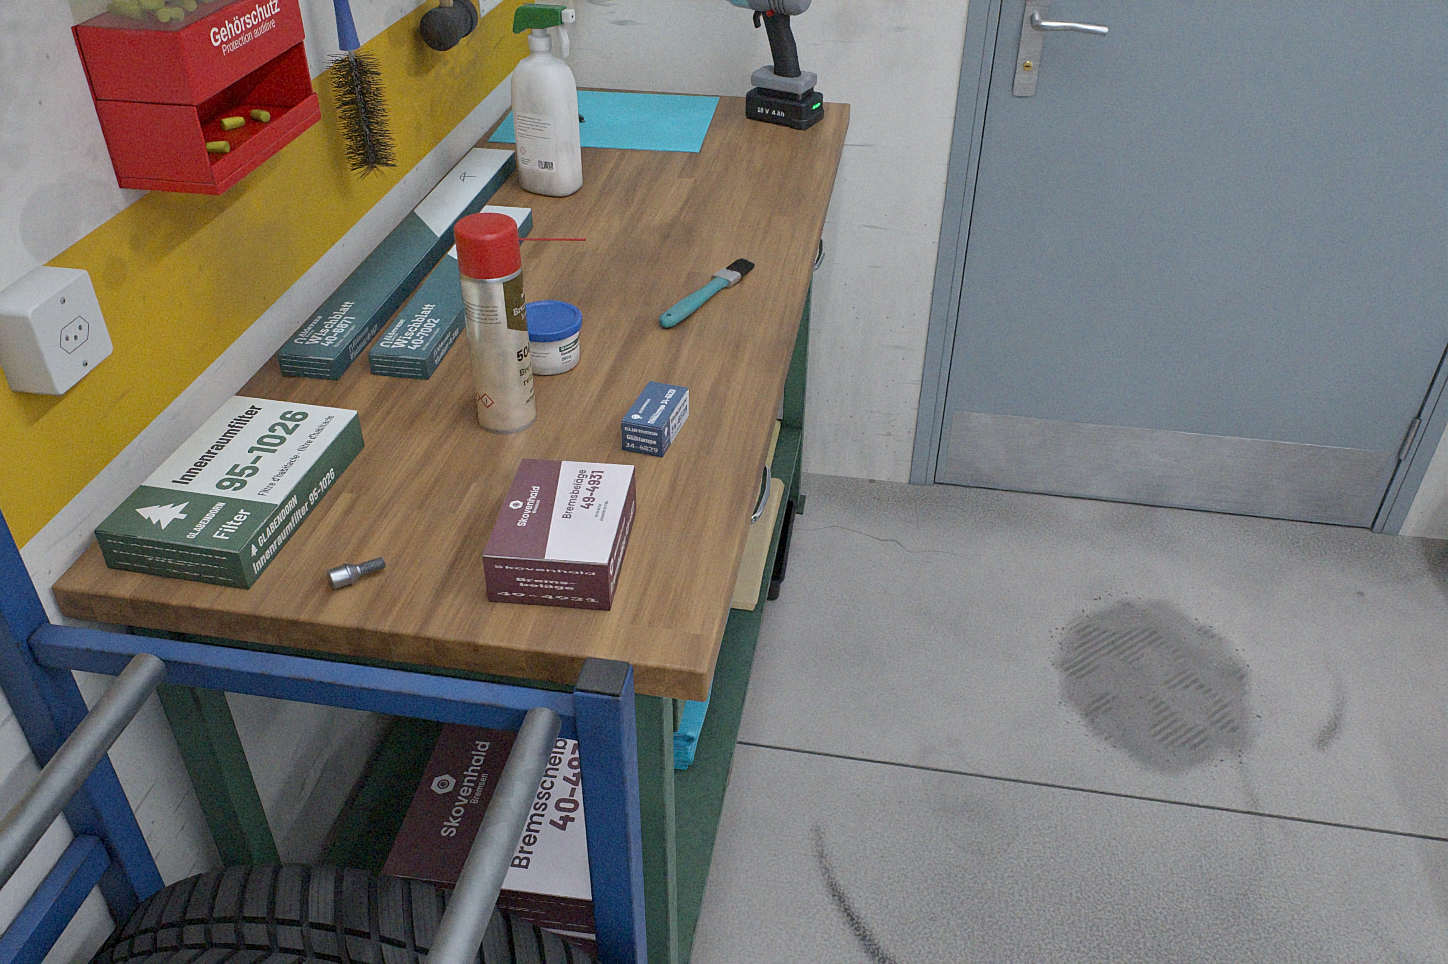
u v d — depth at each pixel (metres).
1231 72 2.129
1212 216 2.284
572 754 1.621
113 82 1.071
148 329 1.203
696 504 1.198
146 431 1.217
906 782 2.047
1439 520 2.576
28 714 1.059
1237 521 2.649
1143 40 2.123
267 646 1.160
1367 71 2.089
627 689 0.930
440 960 0.756
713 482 1.228
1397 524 2.593
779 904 1.851
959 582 2.476
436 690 0.967
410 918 1.005
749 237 1.719
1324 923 1.829
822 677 2.250
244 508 1.112
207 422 1.231
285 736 1.586
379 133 1.515
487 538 1.151
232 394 1.369
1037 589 2.459
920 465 2.720
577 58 2.317
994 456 2.682
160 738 1.300
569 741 1.640
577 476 1.140
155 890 1.244
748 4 2.026
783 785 2.040
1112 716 2.174
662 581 1.101
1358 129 2.147
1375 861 1.921
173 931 1.012
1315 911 1.846
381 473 1.238
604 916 1.085
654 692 1.032
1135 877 1.894
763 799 2.016
